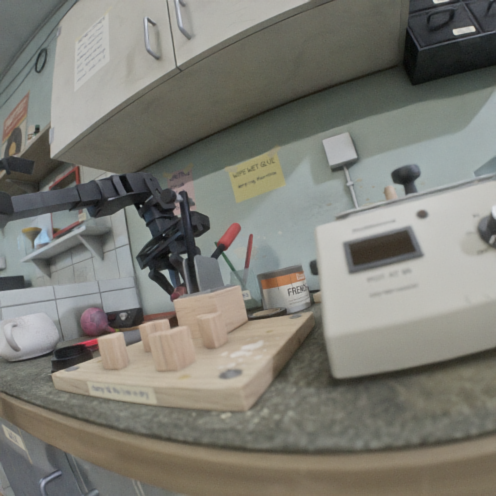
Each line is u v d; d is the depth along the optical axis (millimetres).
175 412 168
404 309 147
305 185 714
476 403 96
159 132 730
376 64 595
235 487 111
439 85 571
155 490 187
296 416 137
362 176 656
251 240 653
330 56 551
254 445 118
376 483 86
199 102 640
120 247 971
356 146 661
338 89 674
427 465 79
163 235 450
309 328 310
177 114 668
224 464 114
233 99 660
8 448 342
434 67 519
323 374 185
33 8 1258
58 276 1151
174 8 508
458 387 114
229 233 432
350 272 177
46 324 463
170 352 206
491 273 134
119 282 873
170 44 507
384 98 628
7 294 538
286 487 101
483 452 71
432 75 552
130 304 893
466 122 549
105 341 237
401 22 451
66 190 341
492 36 400
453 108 560
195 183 847
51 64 1288
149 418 163
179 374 196
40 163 1087
